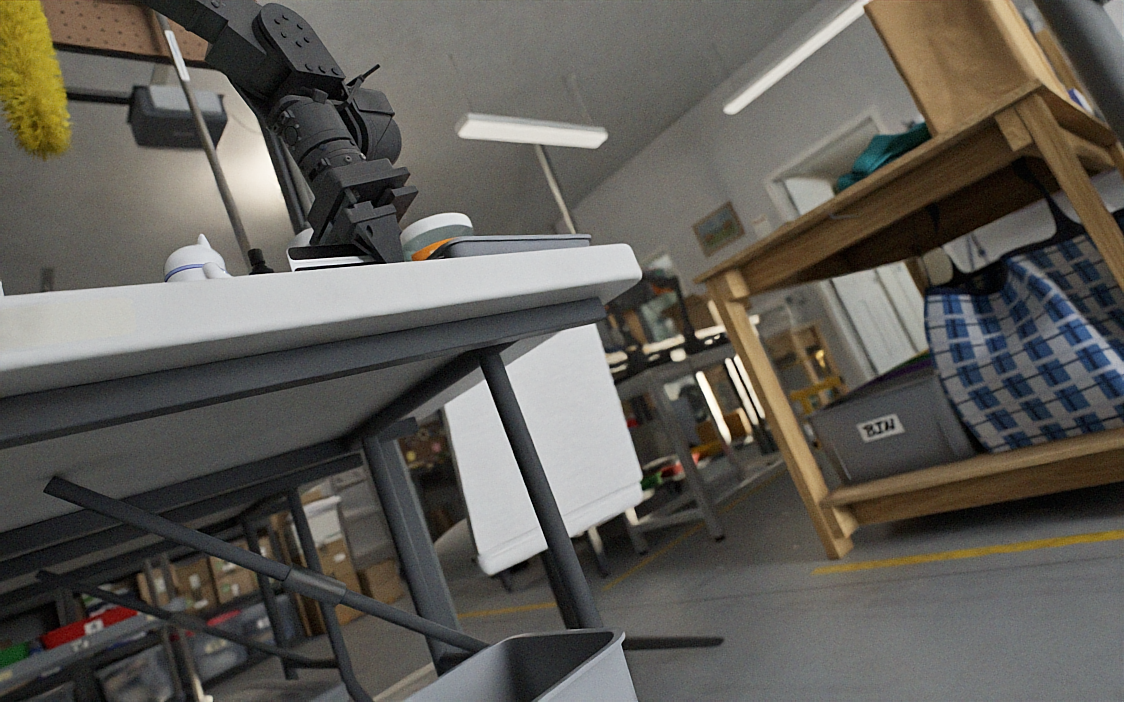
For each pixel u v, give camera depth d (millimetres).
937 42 1377
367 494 5873
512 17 3772
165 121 2868
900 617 1245
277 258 5552
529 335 654
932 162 1492
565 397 1401
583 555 3379
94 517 759
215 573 4320
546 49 4193
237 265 5393
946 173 1475
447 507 5938
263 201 4618
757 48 5275
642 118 5686
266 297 436
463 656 830
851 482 1773
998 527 1496
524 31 3935
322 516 4622
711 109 5747
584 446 1411
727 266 1811
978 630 1084
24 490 576
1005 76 1296
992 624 1086
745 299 5735
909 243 2265
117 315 376
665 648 1457
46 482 579
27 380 359
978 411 1527
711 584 1956
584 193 6856
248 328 421
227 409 579
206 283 415
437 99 4255
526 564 3764
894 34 1428
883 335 5548
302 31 583
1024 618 1064
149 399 412
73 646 2191
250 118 3734
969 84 1347
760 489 3222
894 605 1308
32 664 2113
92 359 366
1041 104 1273
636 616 1938
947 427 1576
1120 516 1298
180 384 427
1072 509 1428
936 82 1387
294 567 650
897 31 1424
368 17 3346
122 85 3154
